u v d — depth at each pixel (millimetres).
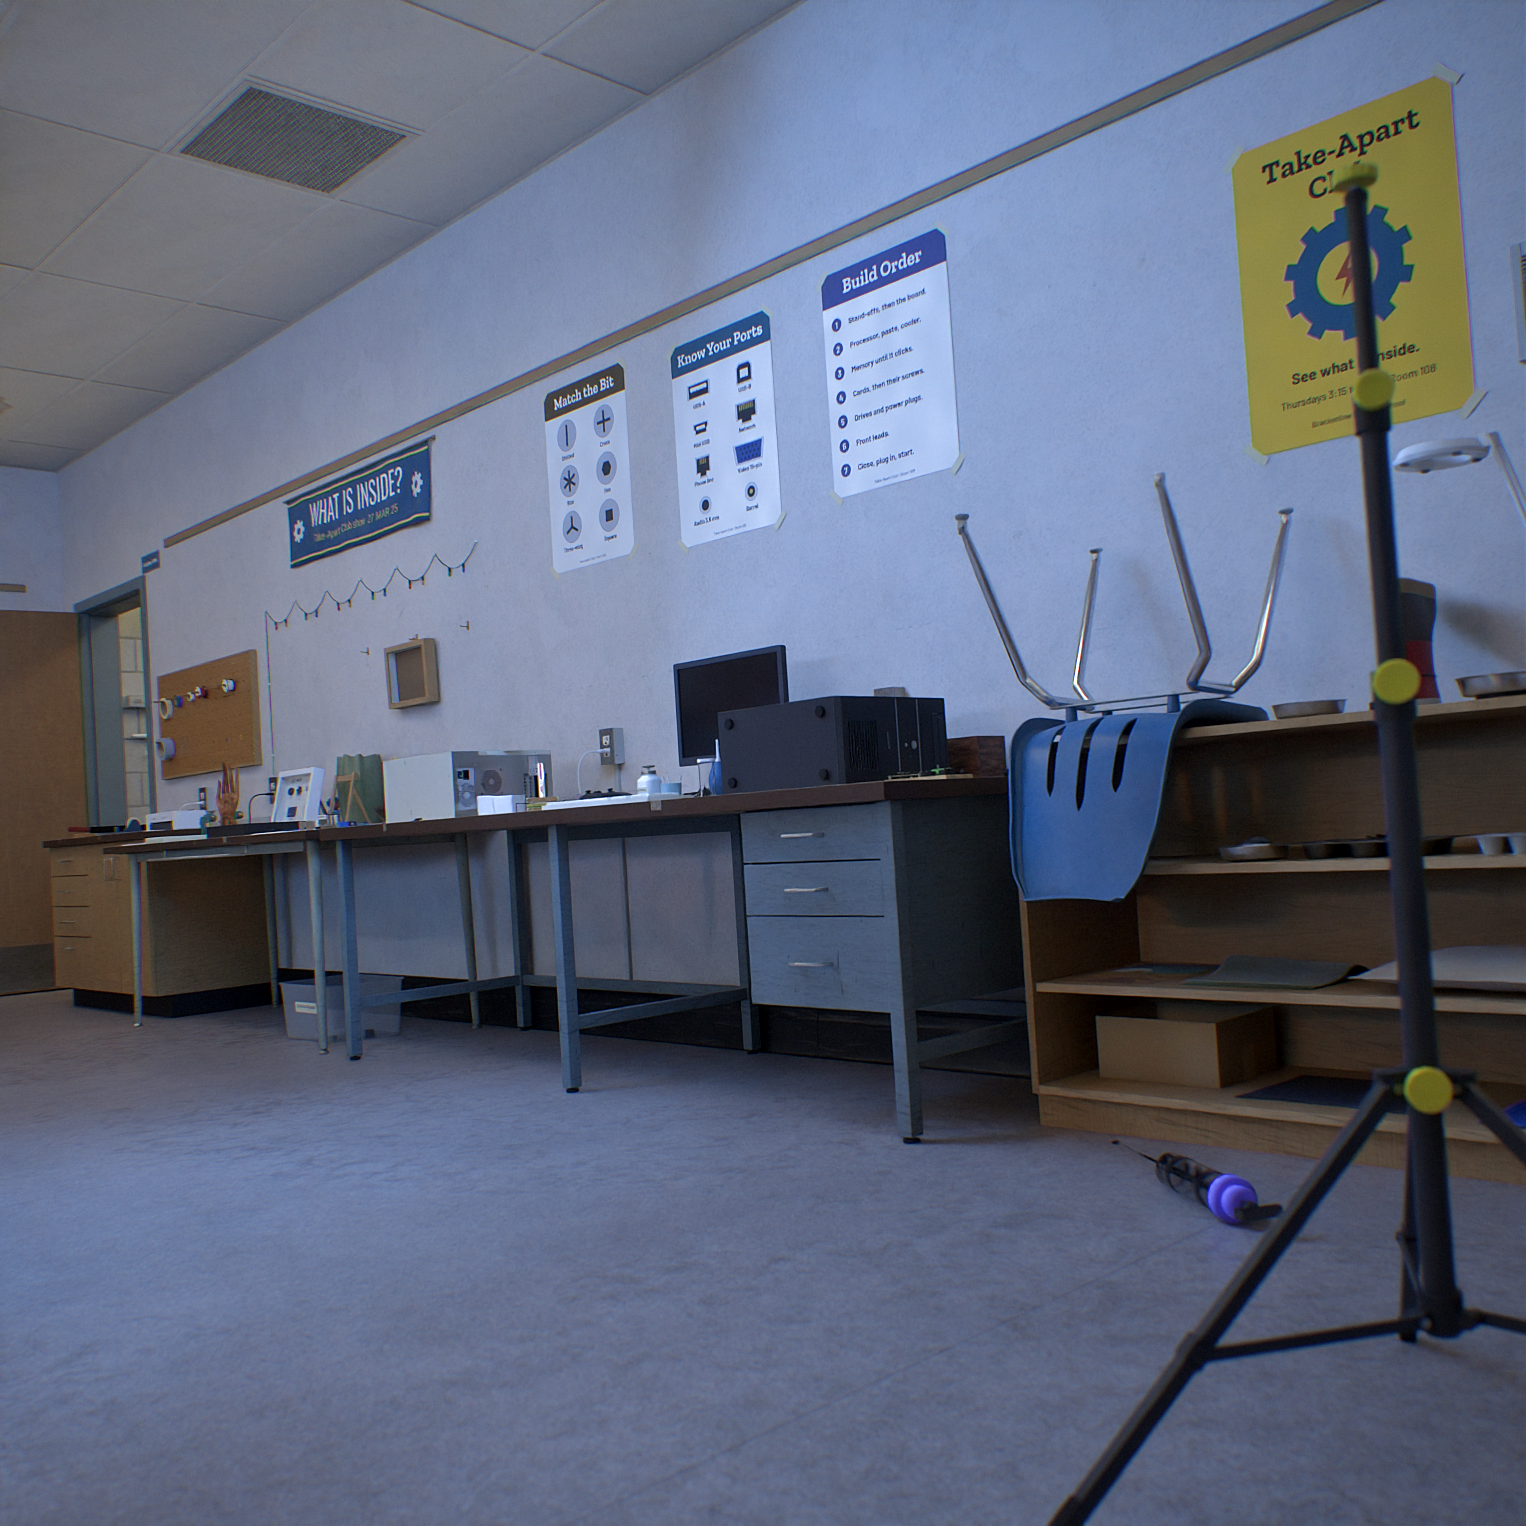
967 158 3695
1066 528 3508
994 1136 3001
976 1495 1434
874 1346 1855
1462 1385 1623
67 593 8392
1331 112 3019
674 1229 2454
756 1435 1607
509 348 5163
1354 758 2991
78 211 5125
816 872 3159
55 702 8085
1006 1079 3623
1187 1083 2957
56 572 8438
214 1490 1554
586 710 4888
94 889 6638
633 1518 1431
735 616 4352
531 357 5068
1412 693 1360
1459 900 2848
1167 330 3302
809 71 4084
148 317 6165
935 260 3775
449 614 5483
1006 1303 1985
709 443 4415
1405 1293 1691
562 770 4993
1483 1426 1517
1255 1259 1341
